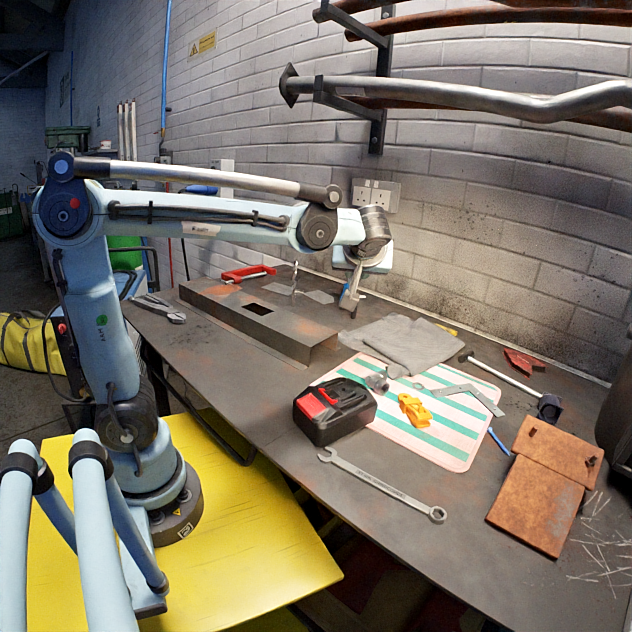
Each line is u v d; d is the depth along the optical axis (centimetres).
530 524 30.0
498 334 79.6
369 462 41.6
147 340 65.9
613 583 22.6
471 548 29.7
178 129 162.5
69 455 15.7
